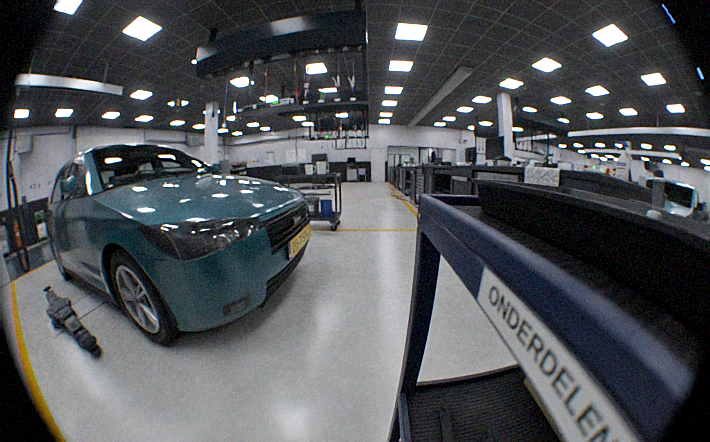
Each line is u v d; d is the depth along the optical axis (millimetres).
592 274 67
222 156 13974
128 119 4976
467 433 228
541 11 1640
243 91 6175
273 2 2255
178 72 3575
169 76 3569
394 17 2926
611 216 58
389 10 2717
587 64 2318
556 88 4158
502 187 155
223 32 2715
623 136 5065
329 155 14556
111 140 4836
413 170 5869
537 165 1854
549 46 2471
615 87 2386
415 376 314
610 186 648
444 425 247
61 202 704
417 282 270
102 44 1134
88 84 1400
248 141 14496
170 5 1401
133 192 826
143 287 743
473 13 2384
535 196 119
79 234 697
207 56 2464
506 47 3158
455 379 342
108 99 2930
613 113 3722
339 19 2322
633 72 1407
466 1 2113
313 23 2347
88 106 2515
